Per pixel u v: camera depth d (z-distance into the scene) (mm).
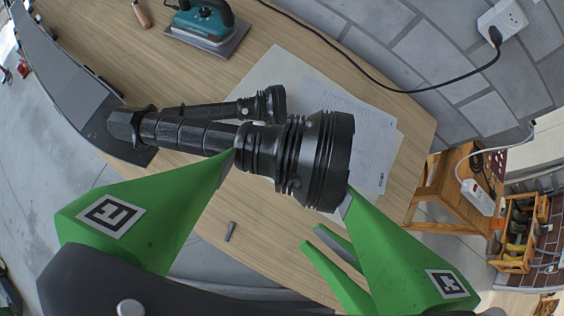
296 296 1072
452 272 77
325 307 996
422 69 531
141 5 509
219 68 511
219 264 1170
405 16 438
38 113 1076
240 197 456
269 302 1020
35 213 933
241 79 515
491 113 479
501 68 366
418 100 630
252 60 532
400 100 600
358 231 129
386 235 104
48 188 1008
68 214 51
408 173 551
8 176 888
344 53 587
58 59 320
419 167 563
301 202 184
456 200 642
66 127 1125
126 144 347
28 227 883
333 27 589
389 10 449
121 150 342
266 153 185
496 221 620
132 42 481
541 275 923
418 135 586
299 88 539
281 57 550
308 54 569
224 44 510
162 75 479
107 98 333
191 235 1177
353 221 140
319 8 556
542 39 221
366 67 600
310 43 579
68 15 453
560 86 241
